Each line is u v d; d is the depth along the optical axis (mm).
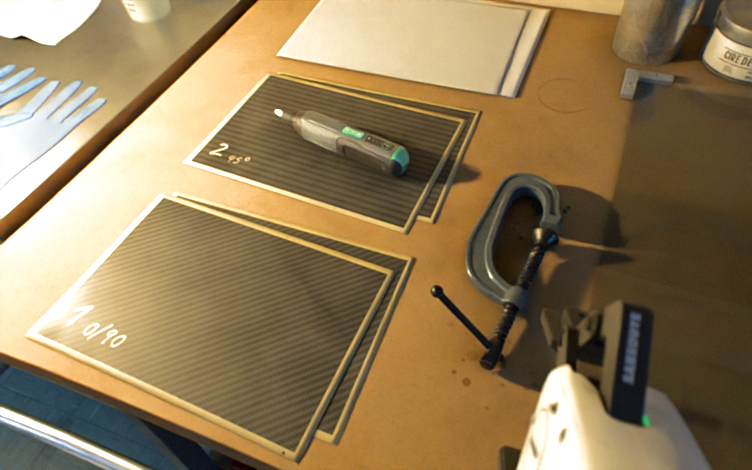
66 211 644
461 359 500
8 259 603
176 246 601
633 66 760
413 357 504
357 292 550
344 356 507
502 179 640
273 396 487
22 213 664
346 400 481
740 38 693
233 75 799
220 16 903
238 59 824
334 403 480
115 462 518
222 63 819
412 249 582
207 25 888
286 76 790
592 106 713
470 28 838
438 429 462
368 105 739
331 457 453
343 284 557
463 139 687
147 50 850
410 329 522
